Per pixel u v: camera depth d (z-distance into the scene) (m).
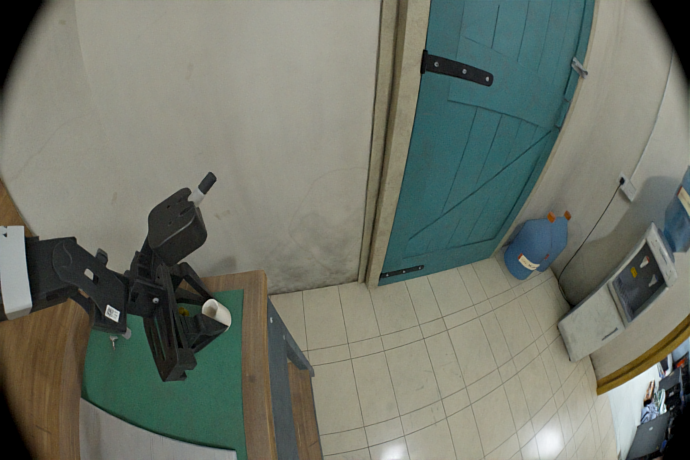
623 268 0.449
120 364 0.182
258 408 0.201
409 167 0.683
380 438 0.757
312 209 0.812
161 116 0.410
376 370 0.962
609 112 0.479
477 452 0.647
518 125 0.609
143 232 0.580
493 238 1.186
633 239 0.456
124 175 0.462
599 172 0.709
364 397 0.881
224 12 0.294
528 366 0.876
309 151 0.640
